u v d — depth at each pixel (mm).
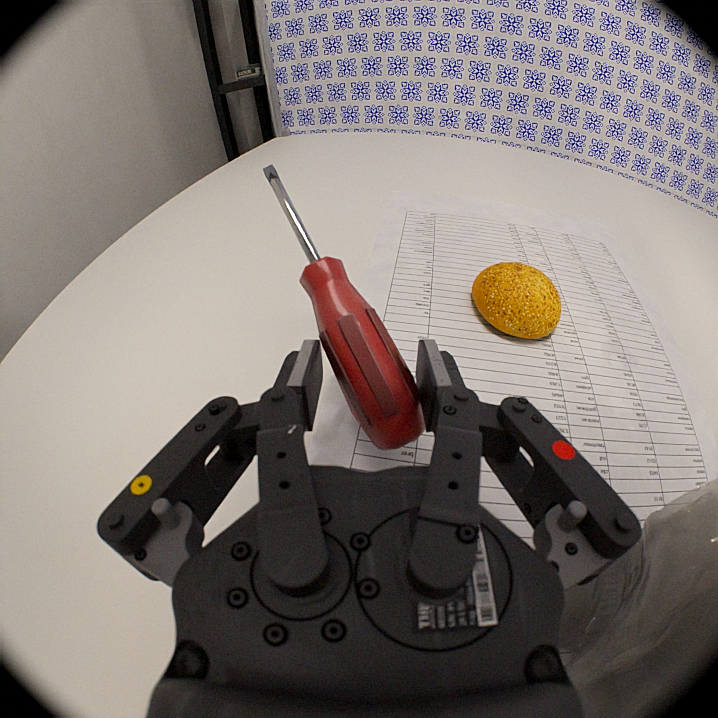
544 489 74
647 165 482
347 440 178
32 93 352
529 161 523
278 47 536
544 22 345
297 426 81
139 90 678
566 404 181
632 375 189
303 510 57
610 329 220
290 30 495
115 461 171
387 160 501
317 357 131
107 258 363
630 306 237
